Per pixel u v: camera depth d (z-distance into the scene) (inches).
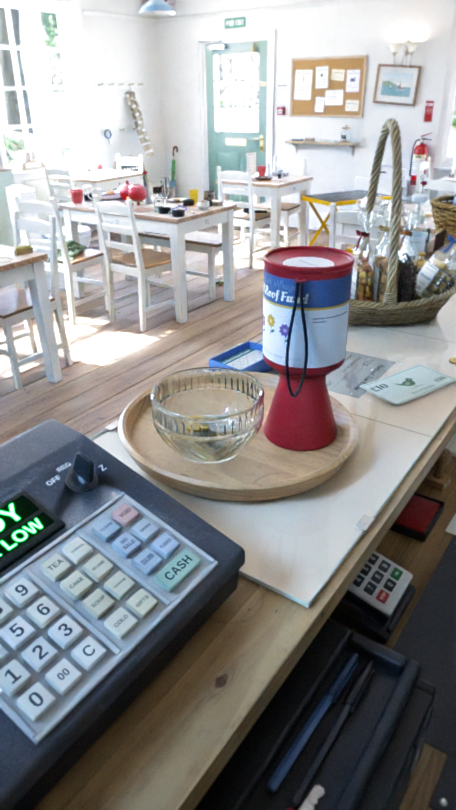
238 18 262.14
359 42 237.25
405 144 242.68
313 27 245.26
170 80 295.10
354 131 252.63
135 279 209.54
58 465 19.84
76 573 16.32
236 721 15.59
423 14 220.24
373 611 26.55
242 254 238.13
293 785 17.05
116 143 285.50
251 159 228.21
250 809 16.48
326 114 256.23
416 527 32.93
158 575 16.82
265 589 19.78
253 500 23.52
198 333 161.43
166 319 171.77
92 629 15.24
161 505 19.34
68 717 13.51
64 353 141.71
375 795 17.19
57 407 124.36
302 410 25.80
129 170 280.03
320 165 267.48
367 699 19.48
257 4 254.89
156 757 14.74
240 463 25.49
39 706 13.32
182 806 13.79
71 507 18.51
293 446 26.23
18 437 20.96
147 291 178.92
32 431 21.32
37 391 131.25
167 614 16.14
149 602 16.07
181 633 16.78
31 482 19.00
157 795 13.92
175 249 158.53
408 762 18.45
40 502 18.42
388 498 23.87
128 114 286.83
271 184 209.96
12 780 12.27
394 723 18.42
